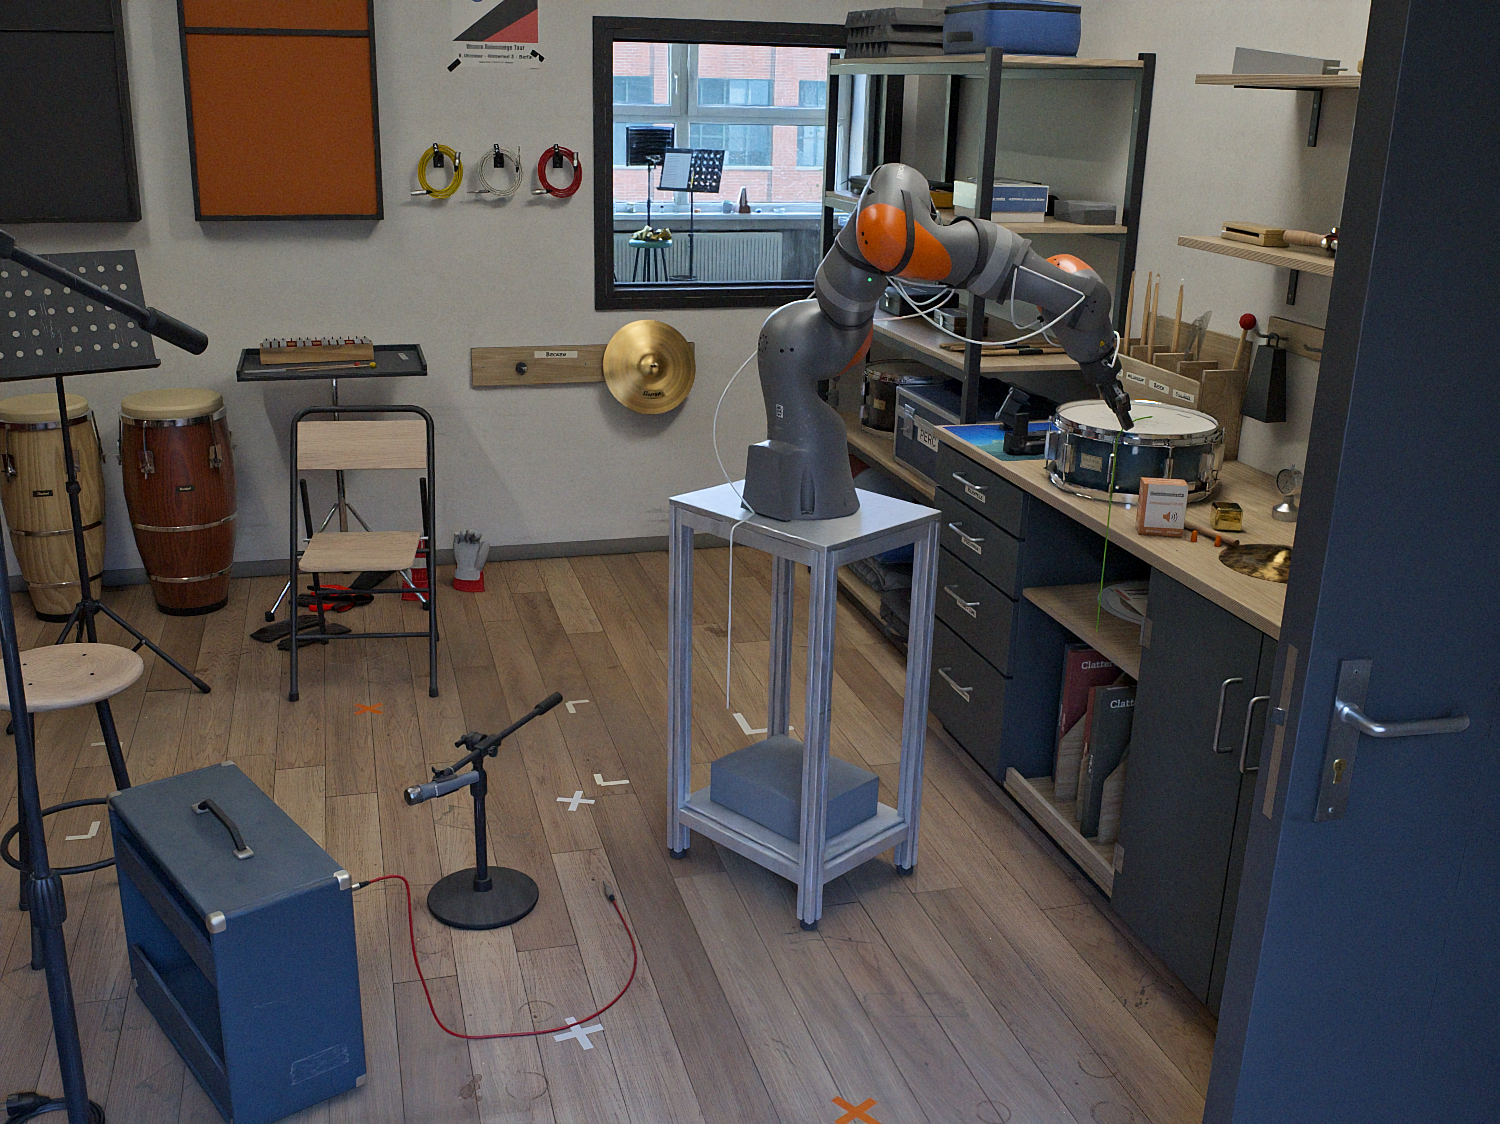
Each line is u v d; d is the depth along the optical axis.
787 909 3.237
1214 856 2.719
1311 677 1.741
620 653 4.664
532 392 5.358
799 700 4.341
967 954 3.082
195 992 2.831
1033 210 3.996
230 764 2.858
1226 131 3.551
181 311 4.936
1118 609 3.351
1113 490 3.194
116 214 4.705
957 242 2.636
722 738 4.077
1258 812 1.857
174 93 4.717
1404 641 1.752
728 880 3.350
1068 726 3.548
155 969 2.874
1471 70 1.531
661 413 5.519
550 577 5.360
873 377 4.912
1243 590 2.648
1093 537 3.500
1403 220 1.572
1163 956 2.919
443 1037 2.773
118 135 4.631
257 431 5.133
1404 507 1.690
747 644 4.765
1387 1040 1.962
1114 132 4.061
